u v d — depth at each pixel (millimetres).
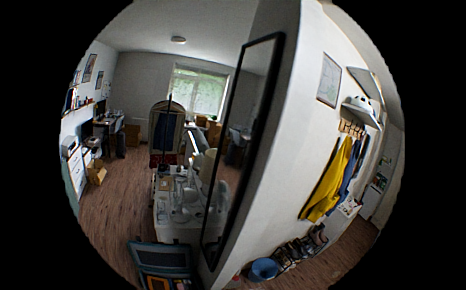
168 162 2243
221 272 631
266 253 1274
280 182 474
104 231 1034
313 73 372
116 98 3146
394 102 965
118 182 2017
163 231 880
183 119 1930
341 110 885
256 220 509
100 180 1745
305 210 1072
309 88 385
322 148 925
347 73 798
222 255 626
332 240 1379
